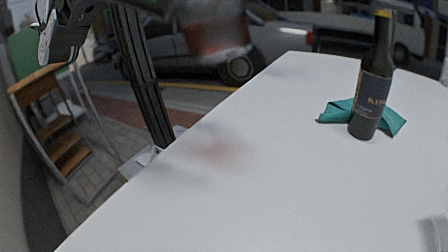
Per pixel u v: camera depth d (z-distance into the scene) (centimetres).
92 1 17.2
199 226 16.4
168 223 16.8
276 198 18.1
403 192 13.9
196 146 27.5
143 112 53.5
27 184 67.1
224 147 26.5
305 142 25.0
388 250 9.5
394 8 39.1
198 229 16.1
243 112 34.6
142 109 51.7
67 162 134.3
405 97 32.6
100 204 100.5
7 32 170.9
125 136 173.1
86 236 14.7
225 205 18.3
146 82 46.1
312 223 14.8
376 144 21.7
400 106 29.4
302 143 24.9
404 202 12.8
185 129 82.1
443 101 28.1
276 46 190.2
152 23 268.8
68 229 79.7
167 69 296.7
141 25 39.2
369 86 18.6
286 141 25.8
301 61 63.7
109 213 17.9
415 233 9.2
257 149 25.2
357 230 12.6
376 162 18.9
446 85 36.1
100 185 116.1
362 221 13.2
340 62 61.1
